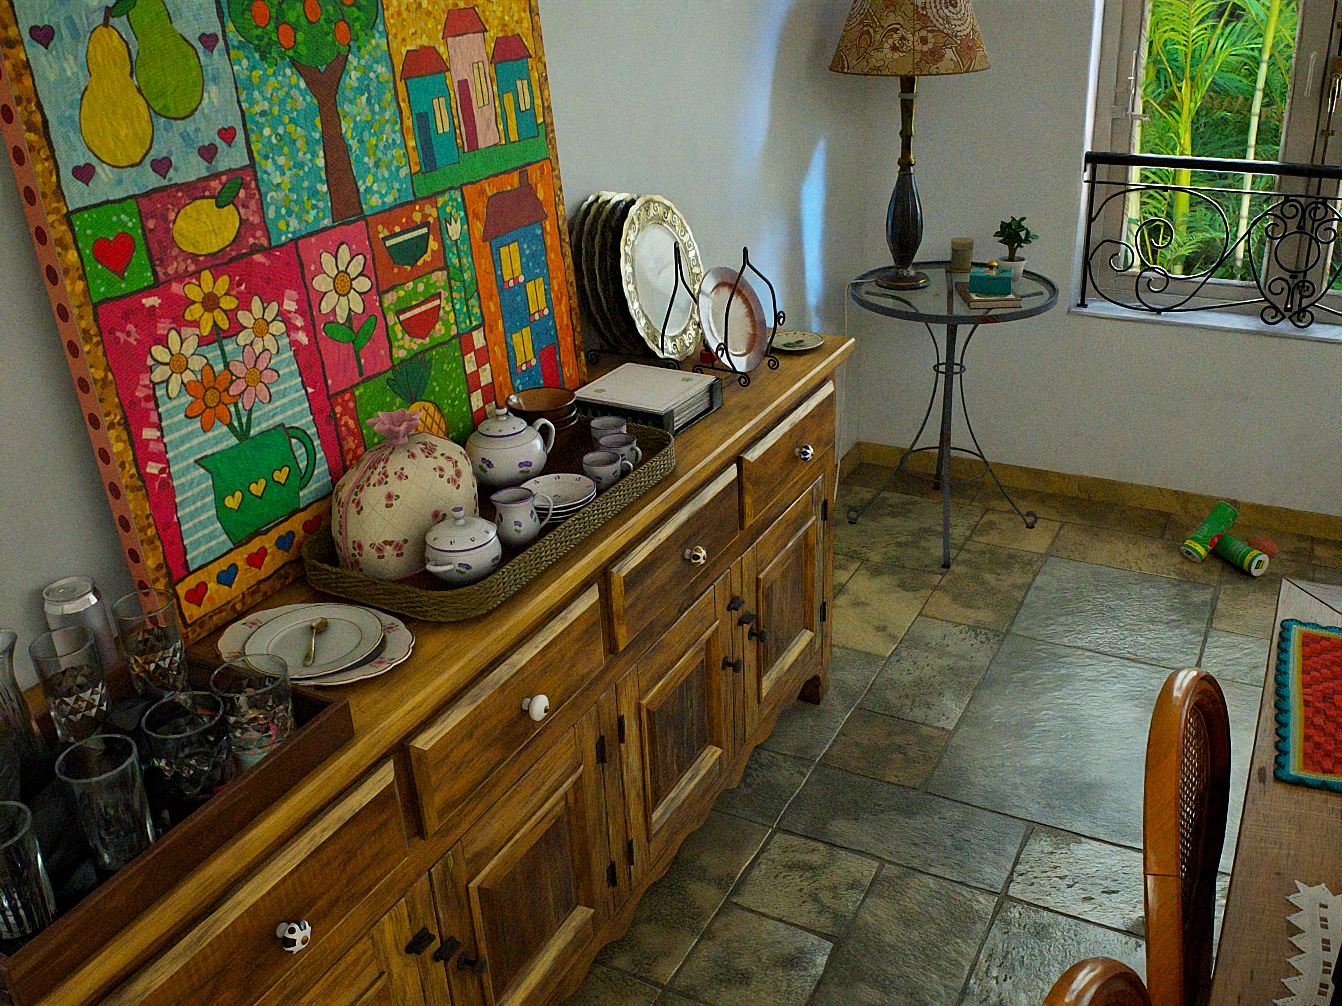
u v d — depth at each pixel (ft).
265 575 5.408
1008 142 11.629
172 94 4.702
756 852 8.051
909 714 9.364
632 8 8.017
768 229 10.542
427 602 5.083
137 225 4.633
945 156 11.967
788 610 8.470
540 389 6.743
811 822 8.290
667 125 8.692
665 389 7.084
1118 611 10.588
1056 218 11.699
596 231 7.744
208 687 4.718
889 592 11.061
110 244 4.538
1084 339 12.033
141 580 4.906
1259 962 3.749
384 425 5.471
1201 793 4.718
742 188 9.951
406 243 5.989
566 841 6.164
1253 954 3.780
